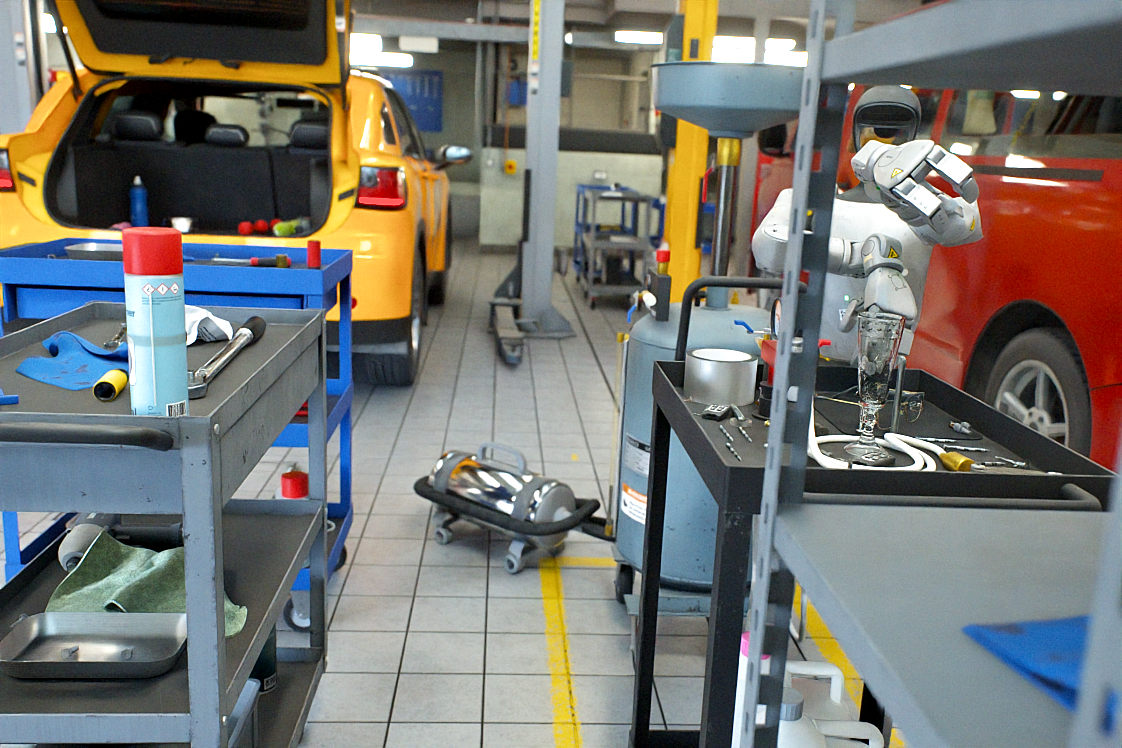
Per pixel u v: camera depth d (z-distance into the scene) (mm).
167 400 1201
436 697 2199
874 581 720
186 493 1170
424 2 10857
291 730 1812
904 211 1510
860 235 1741
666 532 2287
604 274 7883
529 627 2534
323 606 1995
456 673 2304
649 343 2244
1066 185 3067
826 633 2580
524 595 2712
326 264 2656
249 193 4799
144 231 1154
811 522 829
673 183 6287
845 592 699
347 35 4368
